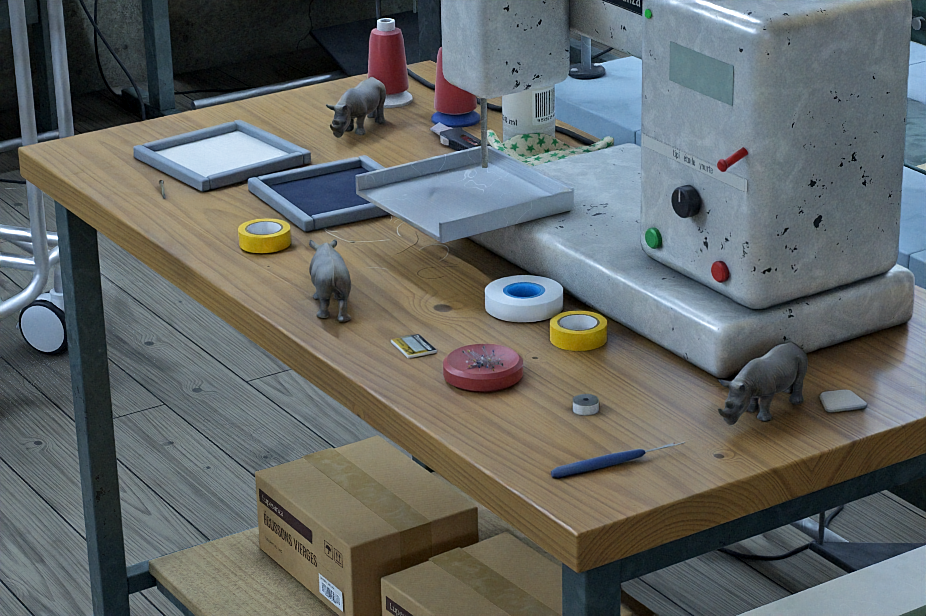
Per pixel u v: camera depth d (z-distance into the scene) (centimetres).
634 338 245.9
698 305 238.3
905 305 246.0
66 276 308.6
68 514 382.0
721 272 236.2
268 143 301.3
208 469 395.4
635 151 280.2
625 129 318.9
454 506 314.5
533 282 254.9
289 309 254.7
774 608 203.7
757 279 234.0
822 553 335.9
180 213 281.5
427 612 290.2
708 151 234.6
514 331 248.2
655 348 243.5
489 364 237.3
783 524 226.9
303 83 560.1
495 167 273.9
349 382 239.0
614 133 321.3
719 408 223.1
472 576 297.5
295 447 402.1
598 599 216.1
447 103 306.9
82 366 312.0
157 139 305.8
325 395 420.5
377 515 312.7
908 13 232.7
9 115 565.4
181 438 406.2
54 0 399.6
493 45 251.5
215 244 272.2
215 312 263.2
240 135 304.7
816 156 232.2
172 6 584.7
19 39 391.4
